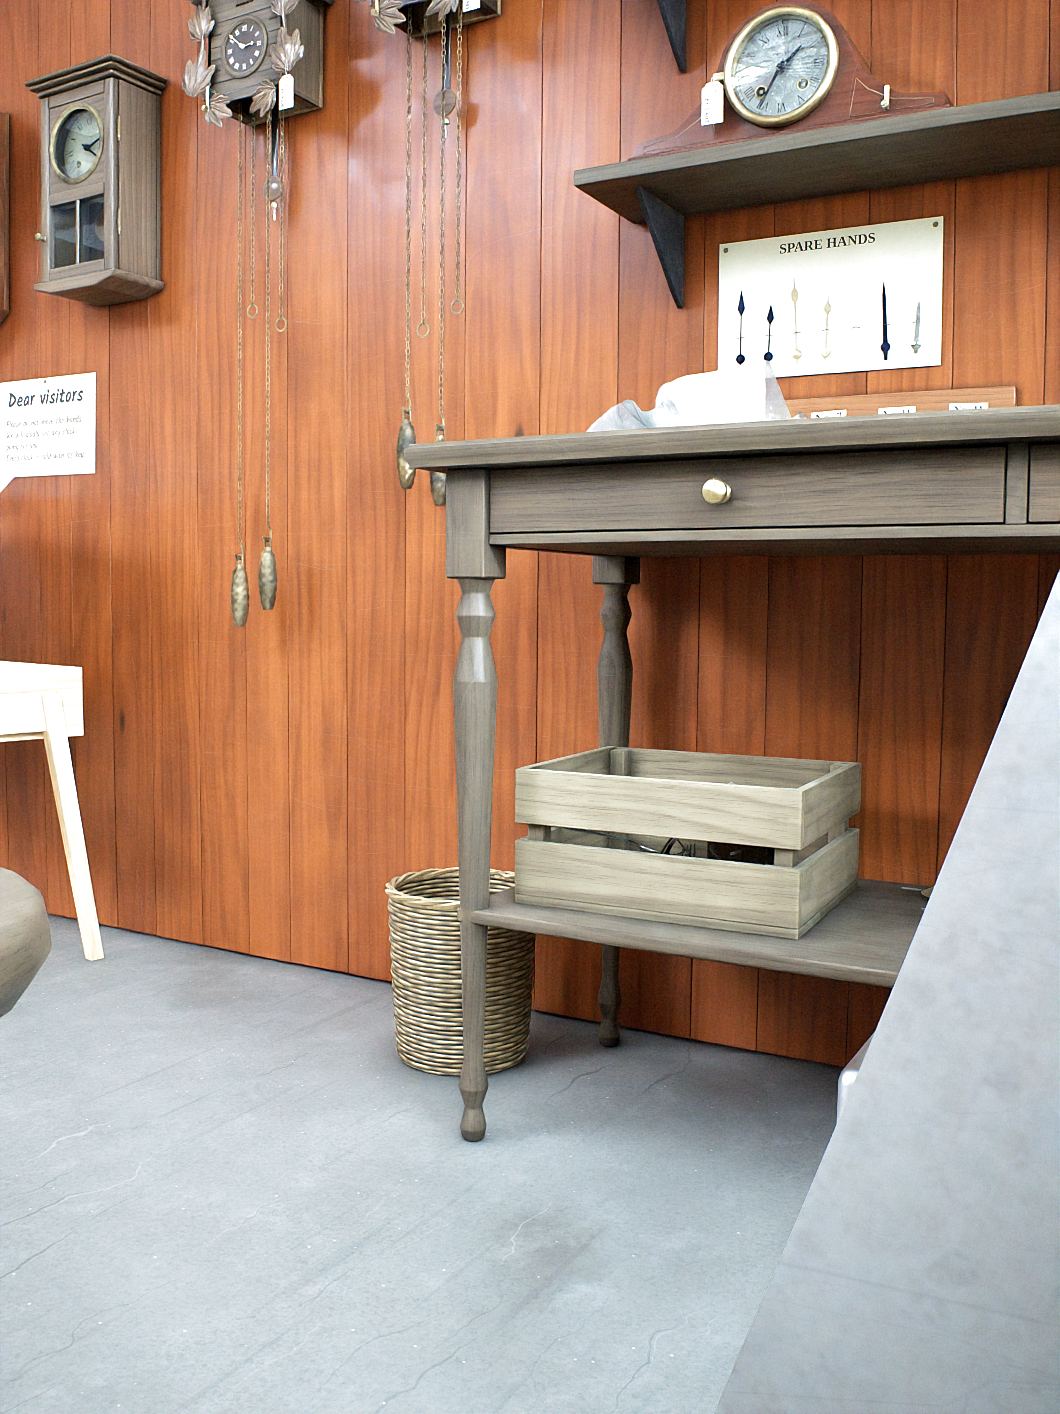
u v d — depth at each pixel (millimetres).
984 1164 207
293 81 2072
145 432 2406
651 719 1916
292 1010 2052
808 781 1667
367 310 2127
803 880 1401
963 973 209
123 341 2421
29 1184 1415
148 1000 2091
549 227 1945
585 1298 1198
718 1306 1184
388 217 2094
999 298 1625
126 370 2421
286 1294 1198
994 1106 206
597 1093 1714
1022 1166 204
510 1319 1160
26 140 2526
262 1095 1694
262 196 2225
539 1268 1253
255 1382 1056
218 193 2277
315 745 2245
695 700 1878
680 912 1456
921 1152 212
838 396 1740
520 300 1979
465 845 1516
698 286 1831
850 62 1552
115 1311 1160
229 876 2371
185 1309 1167
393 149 2080
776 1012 1846
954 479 1208
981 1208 207
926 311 1669
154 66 2338
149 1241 1294
